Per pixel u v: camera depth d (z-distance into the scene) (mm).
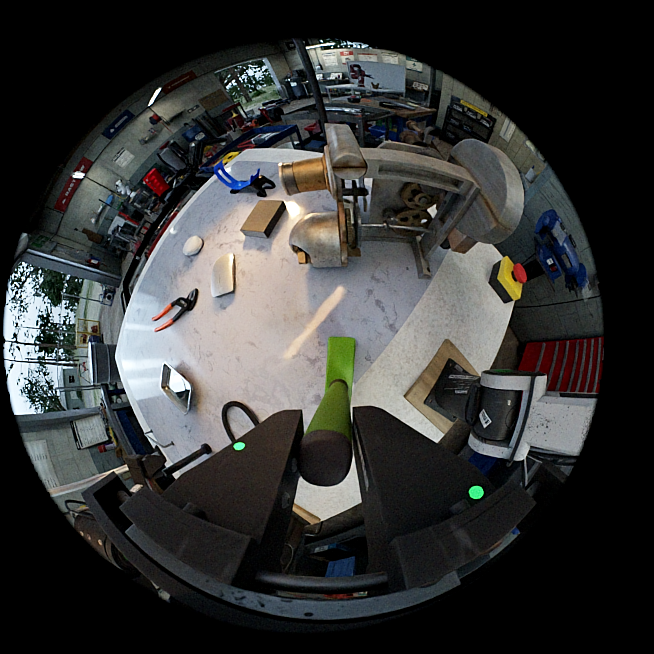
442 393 195
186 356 362
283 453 52
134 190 1862
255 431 67
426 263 226
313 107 504
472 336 217
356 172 102
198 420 344
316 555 722
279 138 500
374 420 67
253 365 313
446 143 839
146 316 435
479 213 76
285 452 52
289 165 145
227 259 323
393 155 78
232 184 353
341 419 72
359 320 273
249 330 320
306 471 57
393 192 150
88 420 544
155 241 633
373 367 263
